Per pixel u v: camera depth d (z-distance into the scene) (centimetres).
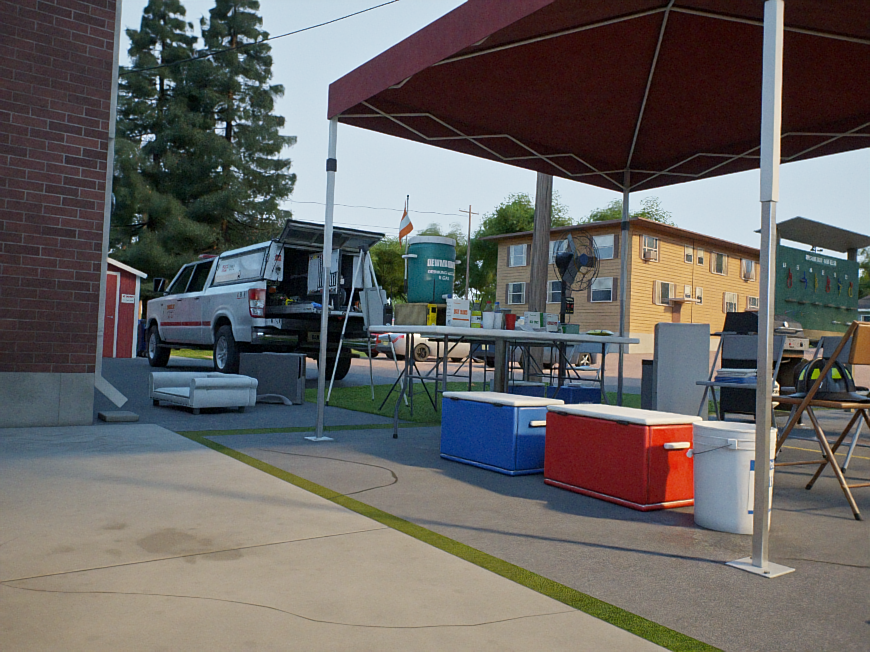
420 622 156.1
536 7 295.8
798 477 373.3
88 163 461.6
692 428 290.2
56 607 156.0
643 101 517.8
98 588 168.7
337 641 144.4
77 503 251.2
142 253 3125.9
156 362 1336.9
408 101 482.7
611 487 289.0
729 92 478.4
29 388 441.4
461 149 516.8
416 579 184.6
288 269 1040.1
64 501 253.3
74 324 456.4
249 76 3477.7
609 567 202.7
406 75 376.6
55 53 450.4
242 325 976.6
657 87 501.0
